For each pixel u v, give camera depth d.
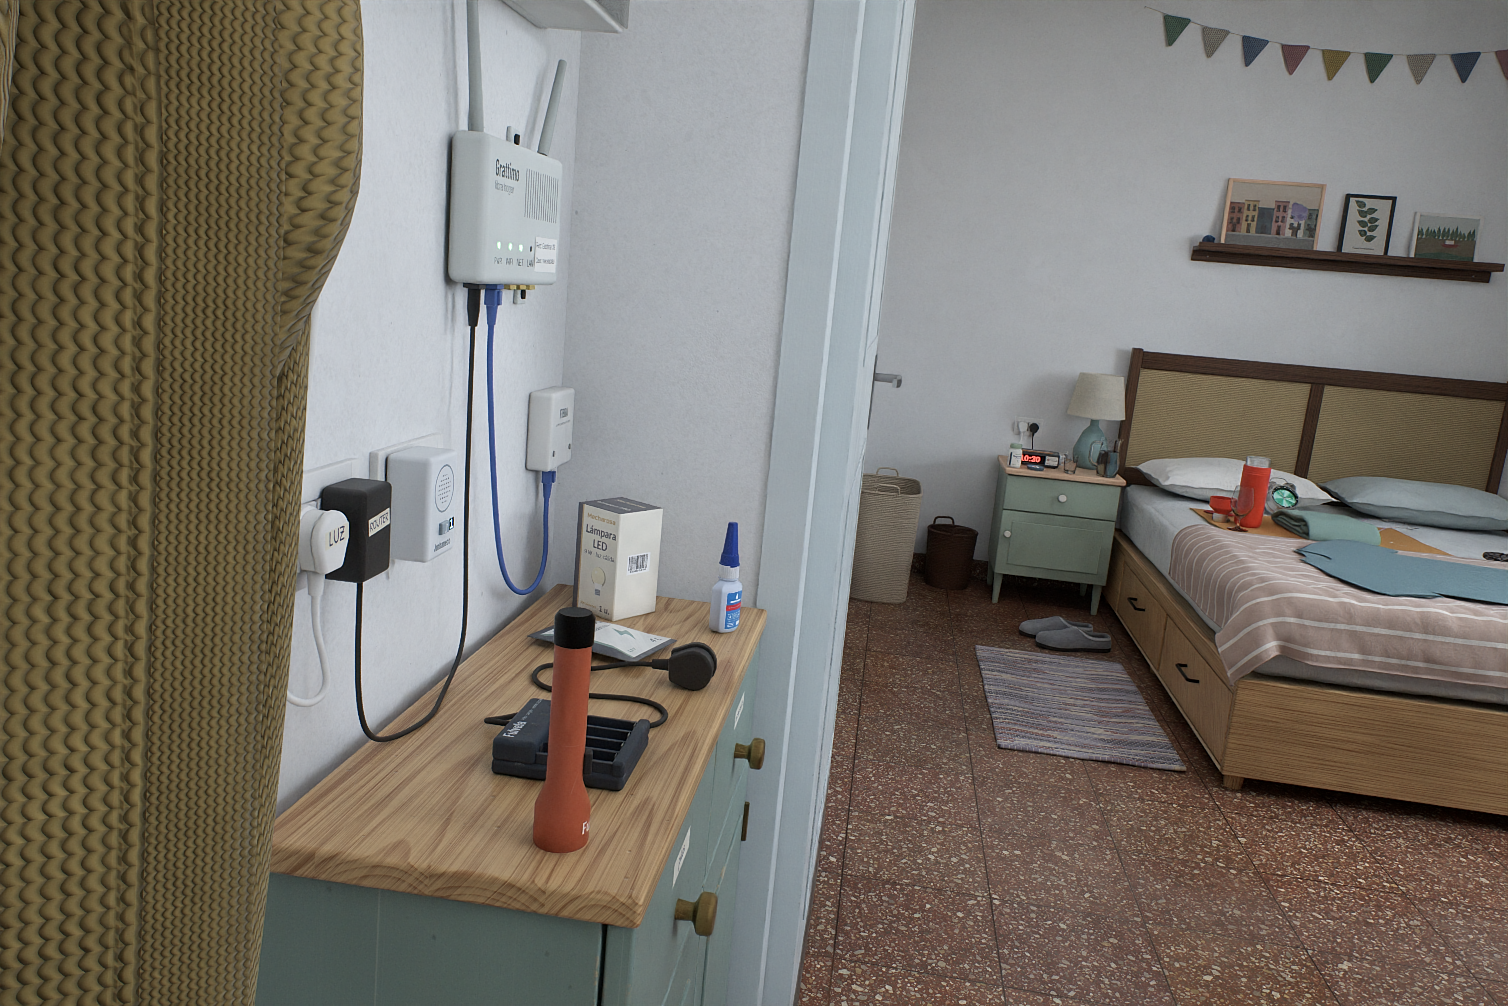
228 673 0.337
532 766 0.786
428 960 0.687
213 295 0.317
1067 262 4.704
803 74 1.166
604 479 1.273
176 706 0.331
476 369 1.000
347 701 0.825
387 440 0.839
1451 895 2.565
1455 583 3.159
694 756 0.850
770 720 1.293
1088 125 4.599
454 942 0.682
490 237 0.904
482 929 0.678
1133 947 2.226
